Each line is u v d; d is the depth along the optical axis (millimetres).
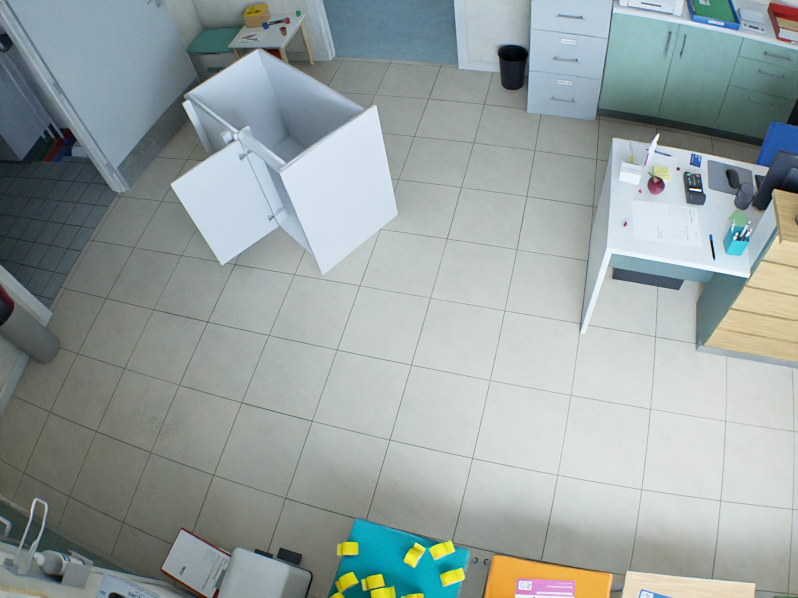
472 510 2413
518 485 2445
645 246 2156
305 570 2341
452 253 3154
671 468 2375
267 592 1963
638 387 2607
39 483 2689
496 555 1882
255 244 3368
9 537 1567
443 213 3312
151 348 3068
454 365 2798
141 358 3041
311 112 3135
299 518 2482
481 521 2382
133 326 3165
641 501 2321
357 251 3242
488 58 3893
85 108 3175
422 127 3729
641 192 2288
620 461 2433
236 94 3172
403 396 2745
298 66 4306
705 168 2334
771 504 2192
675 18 2733
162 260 3404
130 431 2807
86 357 3092
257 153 2635
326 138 2564
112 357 3069
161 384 2937
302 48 4246
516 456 2517
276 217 3230
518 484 2448
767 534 2125
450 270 3096
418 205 3368
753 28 2621
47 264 3546
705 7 2728
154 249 3463
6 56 3375
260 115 3400
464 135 3641
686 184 2260
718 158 2358
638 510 2303
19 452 2802
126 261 3446
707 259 2087
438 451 2579
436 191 3409
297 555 2347
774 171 1881
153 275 3349
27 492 2665
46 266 3537
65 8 2744
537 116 3666
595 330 2797
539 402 2639
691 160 2367
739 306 2202
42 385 3026
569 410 2598
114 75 3301
